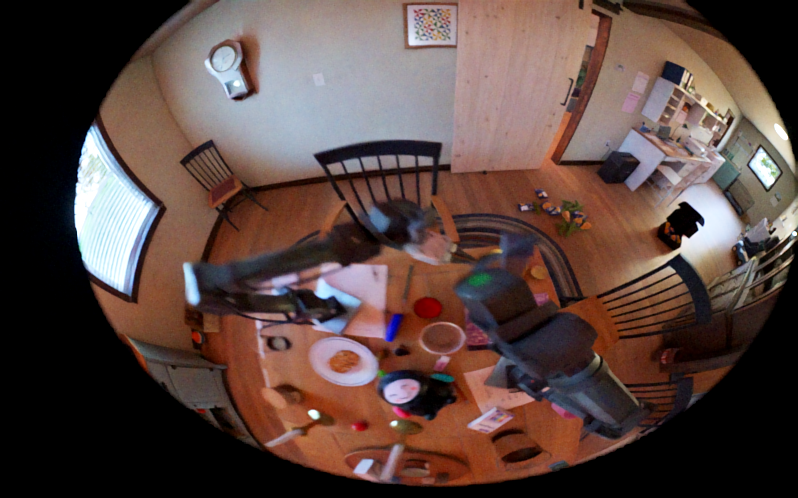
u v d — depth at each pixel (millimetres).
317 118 1346
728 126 1222
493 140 1701
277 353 382
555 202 1785
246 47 603
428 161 1955
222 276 186
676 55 592
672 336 653
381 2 599
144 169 563
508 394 325
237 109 1037
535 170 2100
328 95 1191
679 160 1381
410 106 1402
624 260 1329
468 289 192
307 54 850
